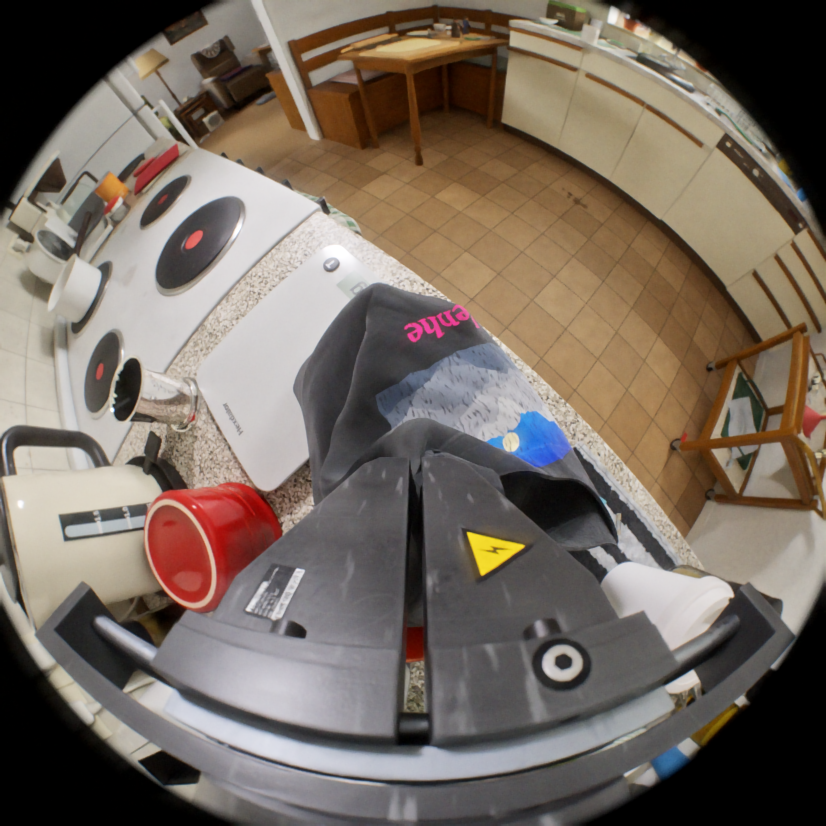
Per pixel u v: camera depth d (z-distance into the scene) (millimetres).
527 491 154
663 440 1040
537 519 154
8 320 205
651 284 1161
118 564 155
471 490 79
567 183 1313
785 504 437
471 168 1385
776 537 435
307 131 1642
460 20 880
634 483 226
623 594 166
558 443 150
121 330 332
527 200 1309
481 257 1269
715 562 680
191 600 163
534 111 1106
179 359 301
